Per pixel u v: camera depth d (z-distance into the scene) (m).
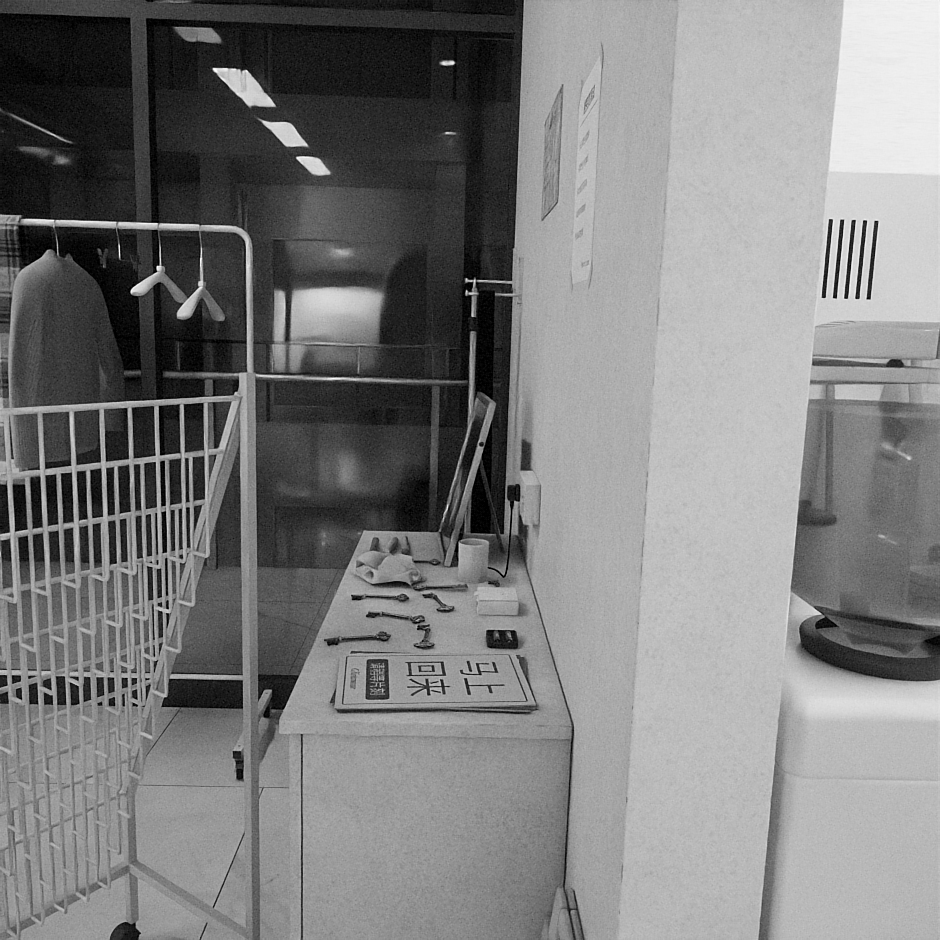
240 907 2.038
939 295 1.229
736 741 0.877
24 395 2.341
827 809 0.935
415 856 1.284
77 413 2.623
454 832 1.279
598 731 1.053
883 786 0.932
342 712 1.266
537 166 2.087
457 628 1.632
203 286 2.567
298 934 1.303
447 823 1.277
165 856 2.222
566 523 1.393
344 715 1.257
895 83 2.685
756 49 0.772
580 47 1.382
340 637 1.543
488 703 1.290
